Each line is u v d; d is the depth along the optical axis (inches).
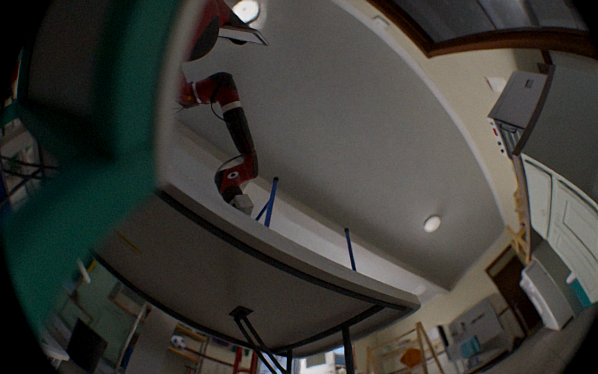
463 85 47.95
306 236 101.41
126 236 14.45
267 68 65.73
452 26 53.30
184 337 72.91
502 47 20.15
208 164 74.33
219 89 25.88
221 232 12.20
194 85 24.65
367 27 58.19
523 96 18.33
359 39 60.67
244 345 24.82
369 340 153.77
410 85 68.07
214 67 64.06
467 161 82.91
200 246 14.27
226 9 12.21
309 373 88.45
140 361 12.32
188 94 22.53
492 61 27.12
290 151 80.84
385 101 71.55
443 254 114.83
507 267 115.88
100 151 2.06
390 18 45.19
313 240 102.78
